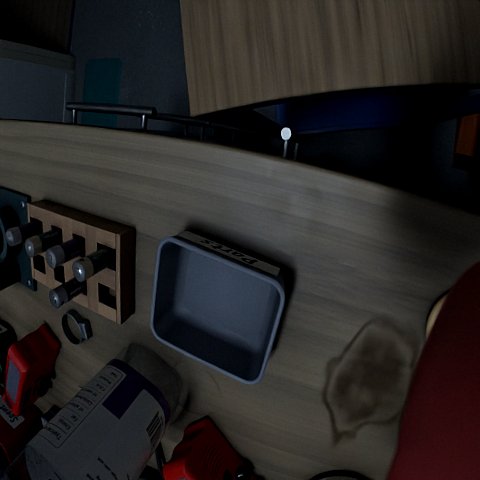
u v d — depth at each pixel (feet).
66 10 3.770
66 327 0.975
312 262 0.681
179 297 0.785
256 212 0.691
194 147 0.697
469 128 2.730
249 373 0.691
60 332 1.014
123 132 0.743
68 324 0.986
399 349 0.666
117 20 3.592
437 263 0.597
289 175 0.651
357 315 0.678
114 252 0.765
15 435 1.058
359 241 0.639
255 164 0.666
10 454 1.009
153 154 0.731
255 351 0.746
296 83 0.902
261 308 0.729
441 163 2.932
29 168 0.879
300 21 0.849
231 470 0.830
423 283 0.616
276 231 0.688
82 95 4.018
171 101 3.659
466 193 2.909
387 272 0.636
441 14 0.713
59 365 1.073
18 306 1.080
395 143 3.044
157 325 0.727
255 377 0.671
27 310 1.061
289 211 0.669
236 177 0.685
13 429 1.070
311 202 0.651
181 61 3.500
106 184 0.793
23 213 0.909
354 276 0.660
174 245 0.706
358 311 0.675
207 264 0.743
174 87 3.605
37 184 0.881
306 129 2.837
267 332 0.720
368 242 0.634
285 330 0.739
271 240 0.696
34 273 0.883
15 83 3.015
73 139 0.795
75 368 1.038
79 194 0.831
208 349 0.726
